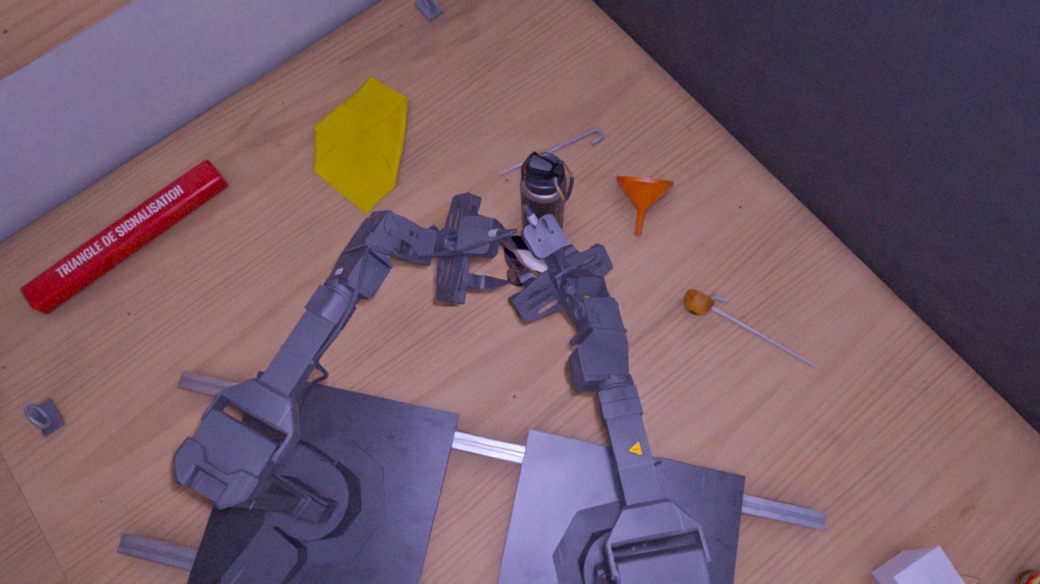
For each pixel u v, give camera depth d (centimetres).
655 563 64.9
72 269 123.5
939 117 91.3
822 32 98.8
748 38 112.6
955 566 108.3
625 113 136.3
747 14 109.2
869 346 120.0
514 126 136.0
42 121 116.7
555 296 89.6
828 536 110.2
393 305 124.6
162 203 127.3
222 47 129.5
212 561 107.7
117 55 116.3
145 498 114.7
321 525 101.3
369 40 143.4
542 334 122.2
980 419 115.6
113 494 115.0
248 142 136.3
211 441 70.1
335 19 143.0
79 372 121.9
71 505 114.6
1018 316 102.0
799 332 121.2
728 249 126.5
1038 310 98.0
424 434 113.3
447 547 111.1
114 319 125.0
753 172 131.5
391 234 78.7
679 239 127.4
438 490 110.4
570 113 136.6
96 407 119.8
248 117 138.1
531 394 118.8
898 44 89.4
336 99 139.0
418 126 136.5
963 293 108.6
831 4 94.3
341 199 131.7
